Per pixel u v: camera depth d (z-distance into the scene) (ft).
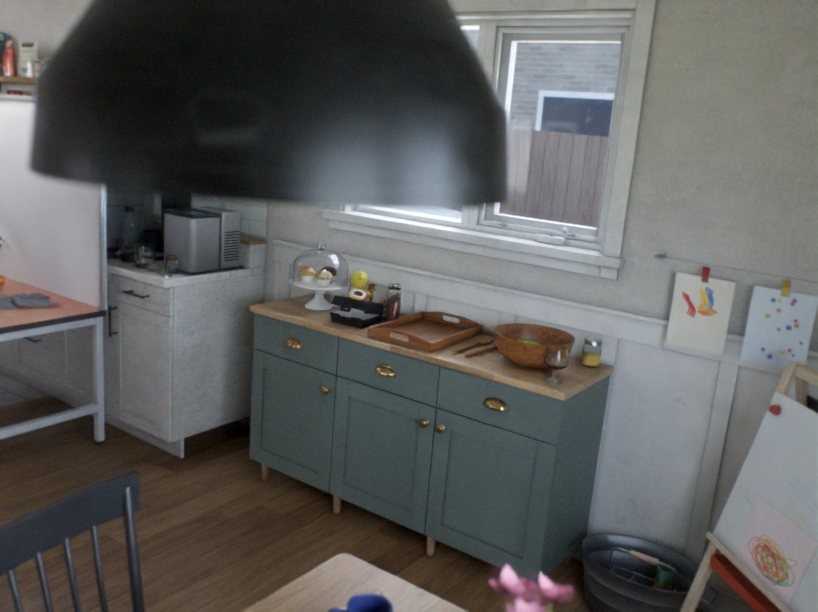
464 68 1.934
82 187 12.150
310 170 1.659
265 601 4.951
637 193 9.256
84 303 12.554
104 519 5.421
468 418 9.356
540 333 9.878
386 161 1.723
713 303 8.722
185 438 13.245
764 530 7.281
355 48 1.714
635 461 9.747
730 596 9.246
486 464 9.323
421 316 11.154
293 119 1.639
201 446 12.982
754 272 8.416
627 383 9.665
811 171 8.128
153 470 11.976
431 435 9.717
